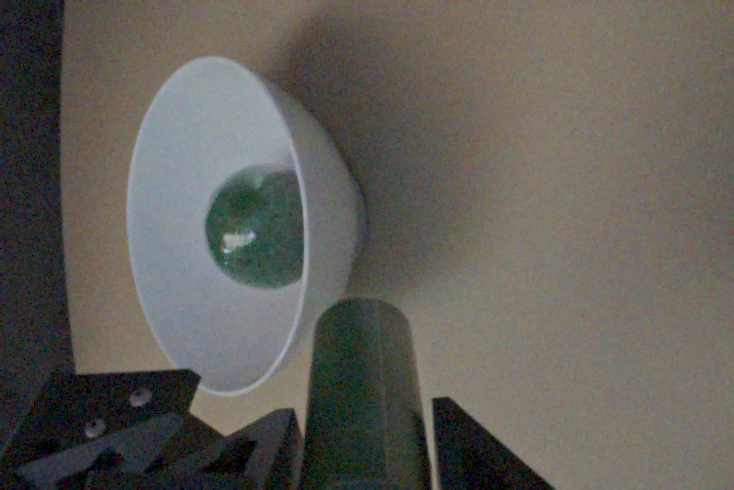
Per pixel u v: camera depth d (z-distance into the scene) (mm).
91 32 896
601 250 371
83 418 151
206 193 562
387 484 119
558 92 380
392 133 481
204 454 124
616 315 367
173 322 533
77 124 949
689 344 333
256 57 593
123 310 863
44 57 975
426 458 132
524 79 396
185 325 534
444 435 135
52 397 162
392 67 475
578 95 370
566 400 395
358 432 129
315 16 530
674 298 338
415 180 470
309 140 389
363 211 505
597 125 364
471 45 422
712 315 322
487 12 409
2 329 952
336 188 402
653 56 331
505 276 423
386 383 144
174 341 520
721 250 315
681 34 316
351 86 507
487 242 430
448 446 133
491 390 438
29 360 989
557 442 402
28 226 982
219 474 102
